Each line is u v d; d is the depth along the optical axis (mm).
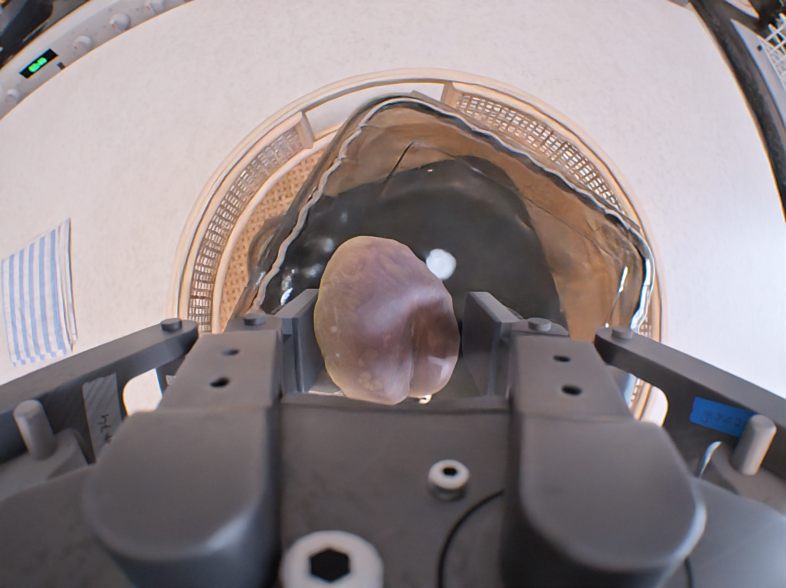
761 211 312
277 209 286
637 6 327
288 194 287
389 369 91
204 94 303
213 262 268
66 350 277
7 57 294
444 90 250
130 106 301
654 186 307
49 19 299
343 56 307
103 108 301
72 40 351
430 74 225
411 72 227
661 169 308
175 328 64
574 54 314
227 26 309
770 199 314
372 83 234
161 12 404
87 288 289
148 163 298
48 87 303
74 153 297
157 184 297
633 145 309
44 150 297
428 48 309
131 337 57
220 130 301
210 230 244
